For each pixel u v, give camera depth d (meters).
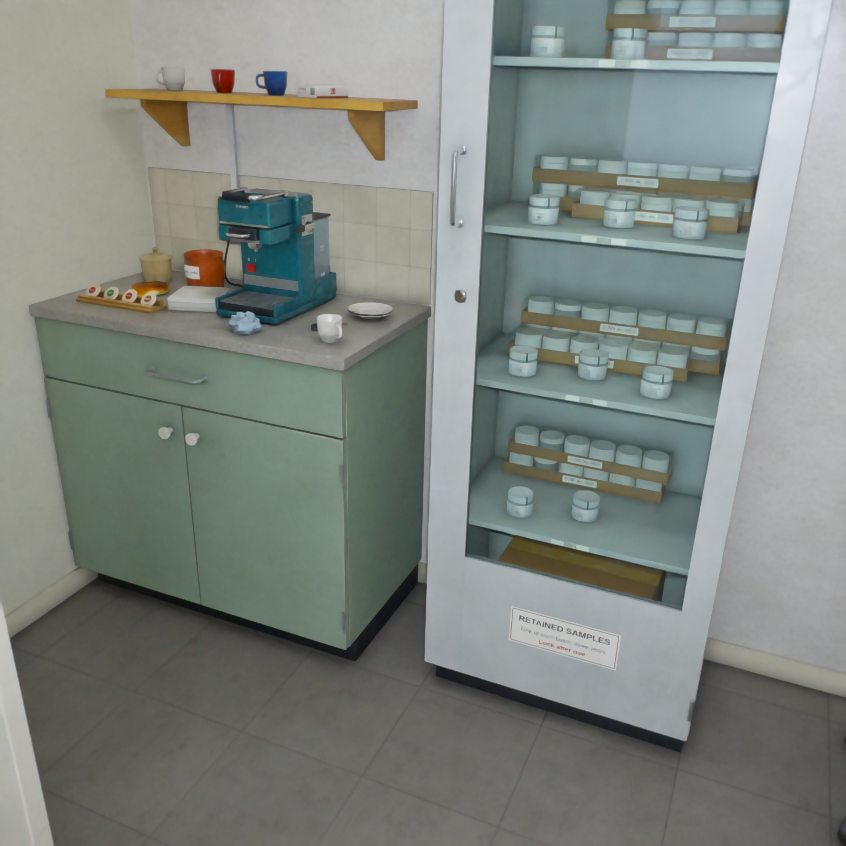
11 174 2.067
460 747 1.990
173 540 2.279
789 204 1.424
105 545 2.403
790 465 2.037
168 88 2.212
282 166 2.302
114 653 2.272
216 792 1.850
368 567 2.203
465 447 1.856
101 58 2.260
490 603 1.984
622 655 1.887
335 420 1.915
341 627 2.142
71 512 2.411
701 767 1.952
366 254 2.285
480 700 2.140
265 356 1.915
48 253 2.215
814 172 1.791
